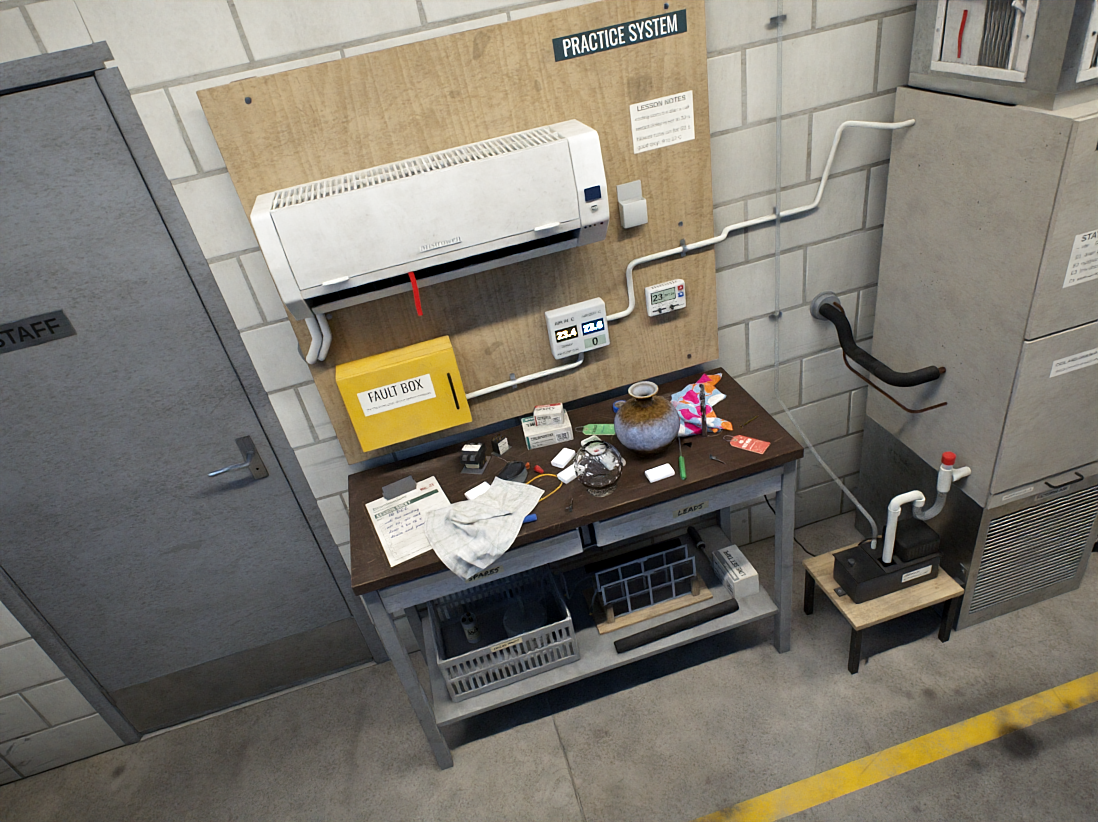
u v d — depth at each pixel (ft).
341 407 6.643
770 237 7.072
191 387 6.442
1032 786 6.349
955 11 5.554
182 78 5.203
